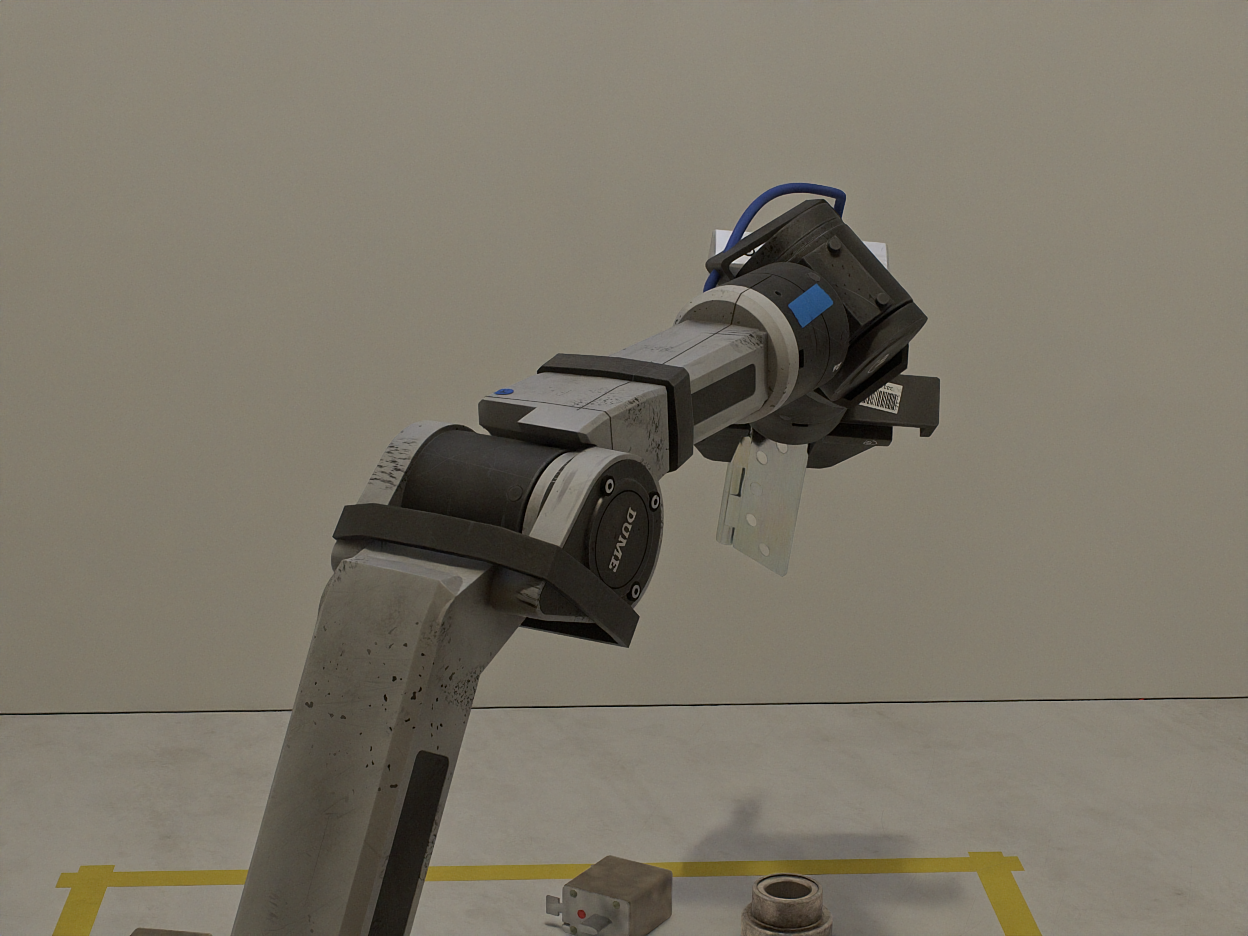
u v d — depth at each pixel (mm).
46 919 1345
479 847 1446
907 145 1594
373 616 791
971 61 1582
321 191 1580
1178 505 1671
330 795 781
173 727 1640
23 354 1597
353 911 768
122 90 1556
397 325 1607
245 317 1599
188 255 1586
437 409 1623
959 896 1382
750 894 1383
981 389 1641
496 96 1570
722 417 933
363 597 796
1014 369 1639
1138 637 1695
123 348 1600
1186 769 1576
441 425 867
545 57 1566
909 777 1560
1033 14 1576
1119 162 1605
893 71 1581
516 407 865
